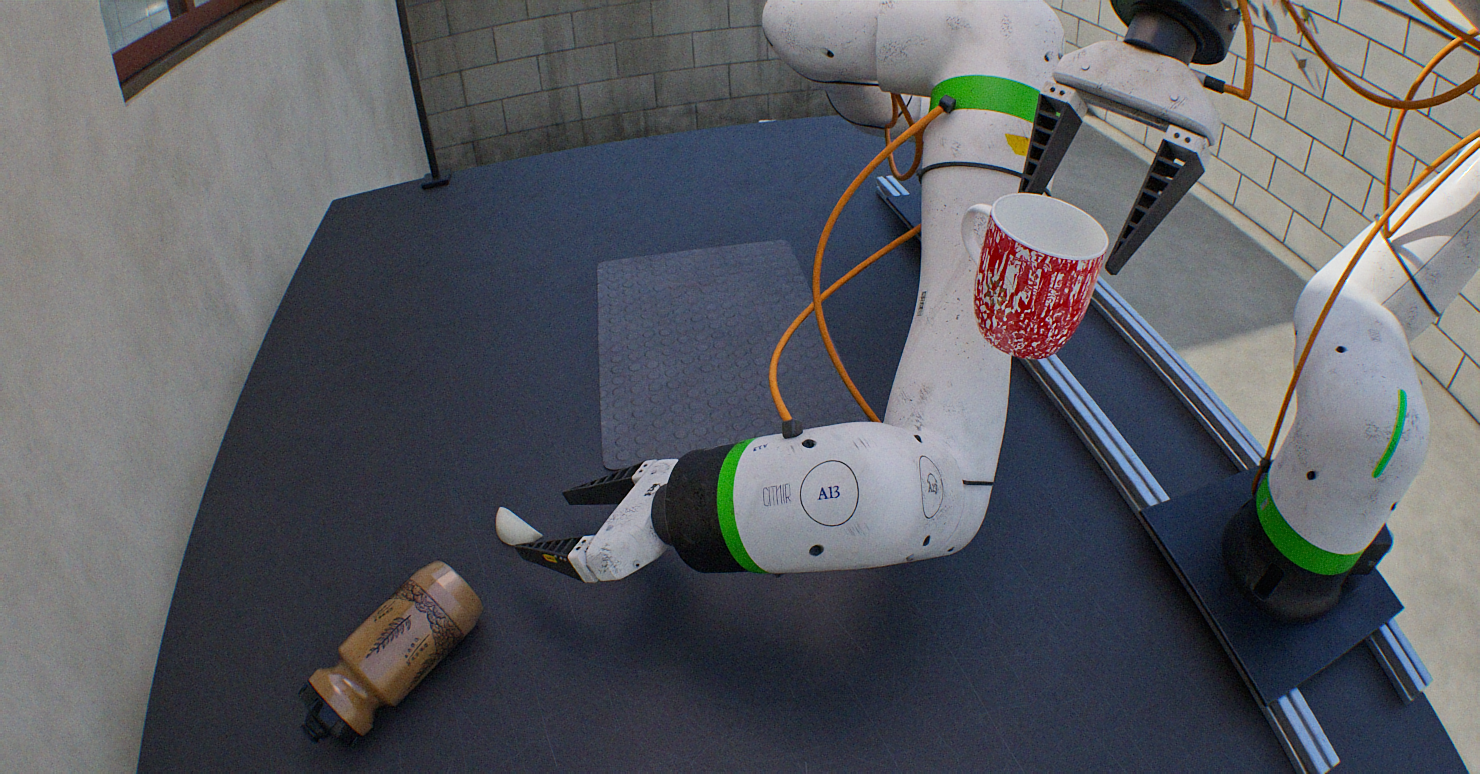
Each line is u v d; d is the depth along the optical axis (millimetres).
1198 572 614
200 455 995
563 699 600
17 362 553
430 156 1424
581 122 3752
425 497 787
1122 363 917
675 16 3516
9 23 485
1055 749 536
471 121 3576
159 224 932
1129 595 646
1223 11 397
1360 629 527
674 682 613
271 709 570
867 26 634
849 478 478
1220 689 550
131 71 917
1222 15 398
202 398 1034
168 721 540
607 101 3718
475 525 755
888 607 663
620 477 706
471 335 1022
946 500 520
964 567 692
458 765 546
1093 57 469
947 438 582
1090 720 551
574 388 923
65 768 467
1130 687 570
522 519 761
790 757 555
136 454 803
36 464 569
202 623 639
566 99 3650
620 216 1275
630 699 601
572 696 603
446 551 728
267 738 546
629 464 815
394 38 2829
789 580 693
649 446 836
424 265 1190
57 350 640
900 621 651
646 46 3582
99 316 746
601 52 3541
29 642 483
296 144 1615
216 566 701
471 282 1135
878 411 868
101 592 649
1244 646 543
